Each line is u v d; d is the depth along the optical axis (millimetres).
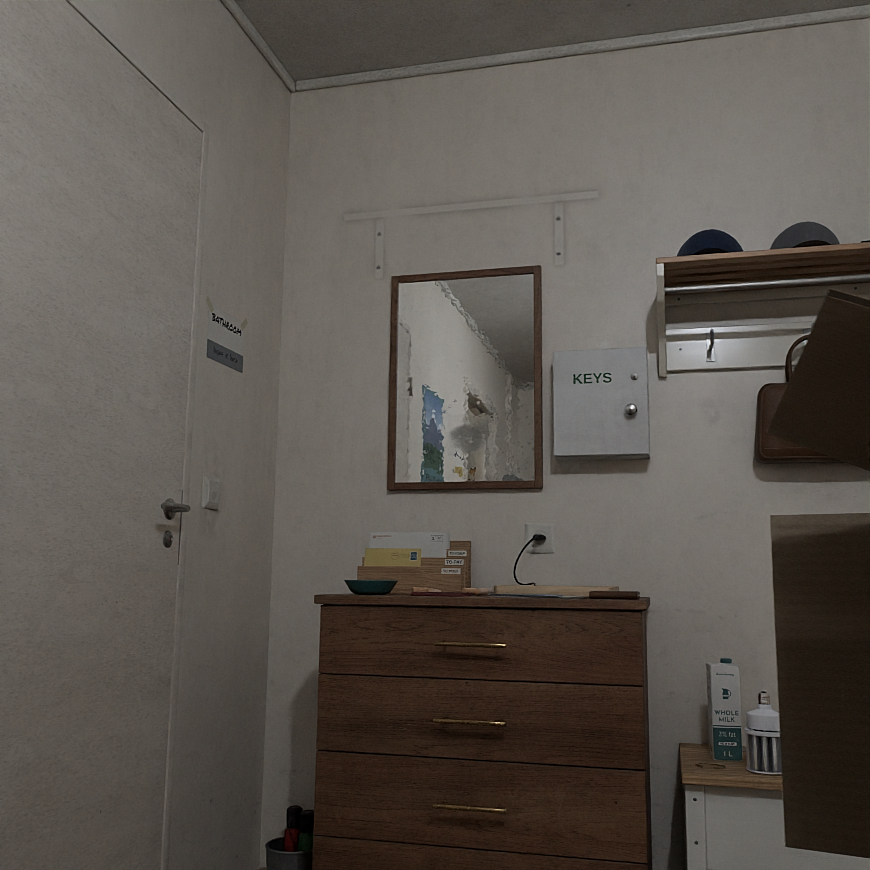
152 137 2124
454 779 2064
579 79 2726
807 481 2386
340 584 2661
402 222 2797
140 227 2064
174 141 2221
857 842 679
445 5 2556
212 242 2417
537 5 2551
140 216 2065
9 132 1653
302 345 2815
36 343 1708
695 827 1958
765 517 2398
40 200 1731
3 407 1618
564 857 1981
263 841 2596
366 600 2170
